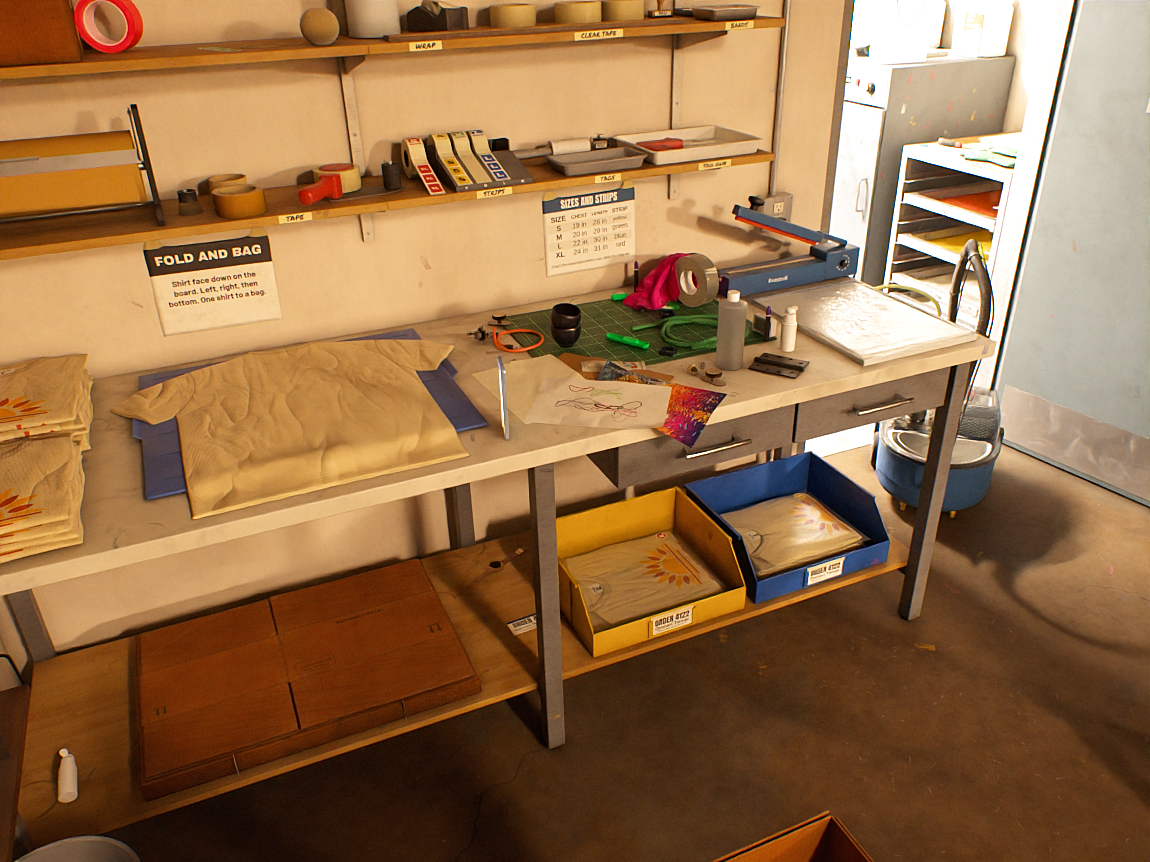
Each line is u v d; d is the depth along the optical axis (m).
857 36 4.131
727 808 2.146
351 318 2.389
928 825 2.093
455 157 2.174
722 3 2.433
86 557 1.550
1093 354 3.211
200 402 2.029
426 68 2.197
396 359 2.213
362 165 2.222
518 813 2.146
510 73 2.284
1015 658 2.565
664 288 2.558
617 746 2.317
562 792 2.196
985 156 3.589
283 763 2.038
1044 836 2.061
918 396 2.292
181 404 2.021
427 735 2.363
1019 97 4.060
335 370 2.165
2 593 1.518
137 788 1.986
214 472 1.755
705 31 2.147
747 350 2.252
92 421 1.991
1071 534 3.081
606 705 2.442
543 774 2.245
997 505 3.245
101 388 2.139
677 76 2.458
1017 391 3.498
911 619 2.711
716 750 2.299
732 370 2.151
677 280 2.518
